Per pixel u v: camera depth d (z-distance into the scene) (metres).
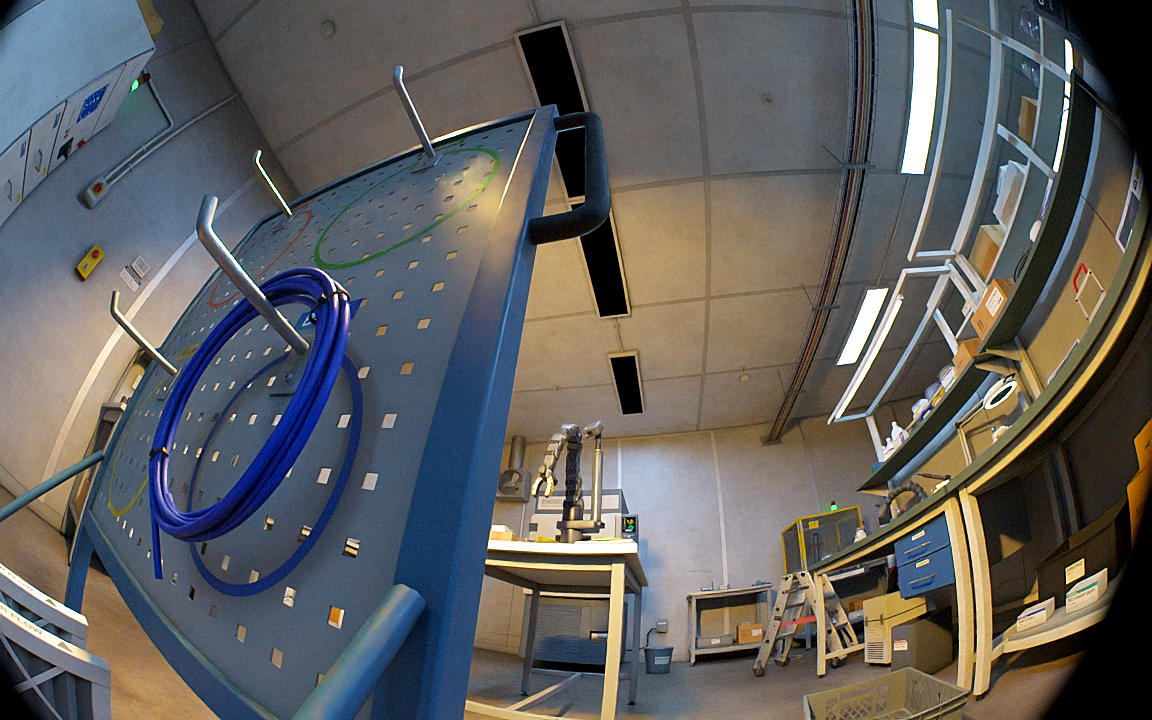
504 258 0.266
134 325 1.341
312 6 1.517
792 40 1.472
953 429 1.203
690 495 4.430
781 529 3.736
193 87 1.515
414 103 2.119
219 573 0.164
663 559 4.018
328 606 0.142
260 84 1.899
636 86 1.935
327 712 0.067
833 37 1.355
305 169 2.497
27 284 0.612
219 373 0.323
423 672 0.109
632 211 2.628
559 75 1.904
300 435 0.156
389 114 2.177
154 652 0.468
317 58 1.816
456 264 0.295
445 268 0.296
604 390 4.390
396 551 0.156
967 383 0.956
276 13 1.498
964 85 1.089
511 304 0.239
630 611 3.719
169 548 0.186
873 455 3.769
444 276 0.289
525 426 5.251
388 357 0.247
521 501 5.016
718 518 4.119
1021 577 0.419
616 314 3.380
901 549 0.891
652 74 1.859
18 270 0.540
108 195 1.087
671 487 4.580
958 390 0.999
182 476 0.236
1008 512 0.513
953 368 1.043
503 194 0.356
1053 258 0.407
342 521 0.173
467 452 0.173
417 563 0.142
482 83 2.009
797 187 2.230
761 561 3.588
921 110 1.413
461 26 1.721
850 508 2.966
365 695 0.082
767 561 3.560
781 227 2.509
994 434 0.678
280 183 2.473
